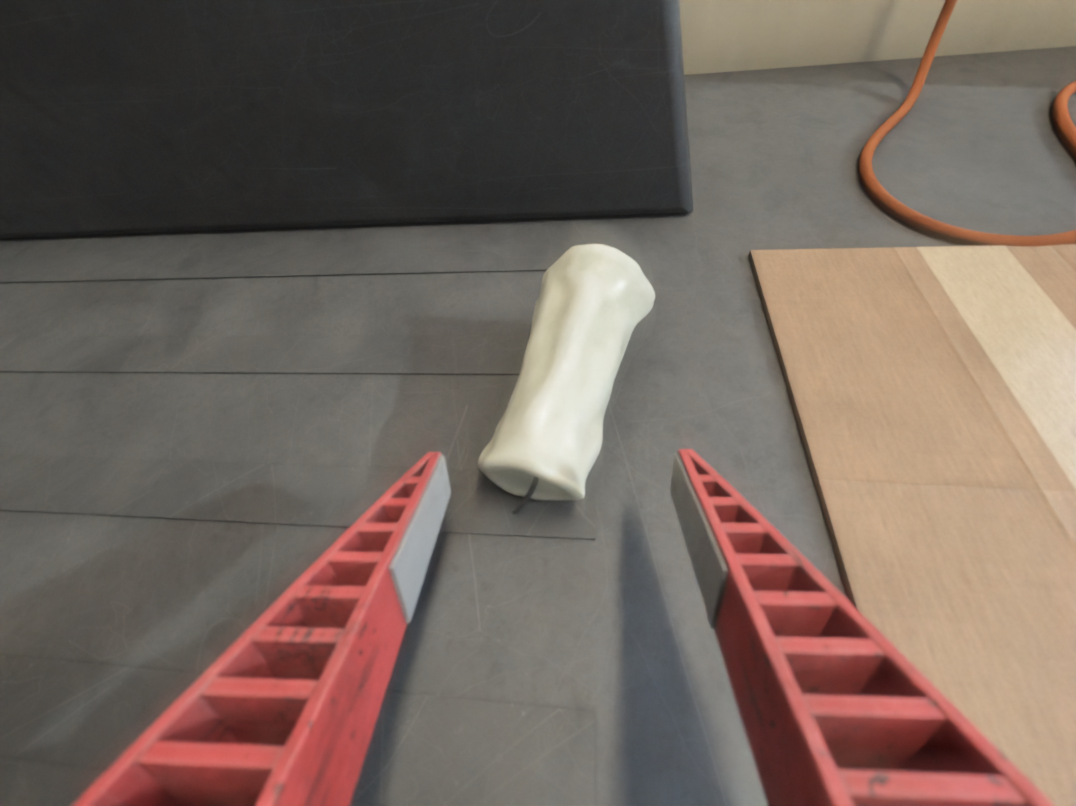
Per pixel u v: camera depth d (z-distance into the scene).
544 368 0.181
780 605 0.087
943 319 0.231
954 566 0.162
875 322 0.234
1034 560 0.161
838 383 0.213
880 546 0.169
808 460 0.196
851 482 0.184
